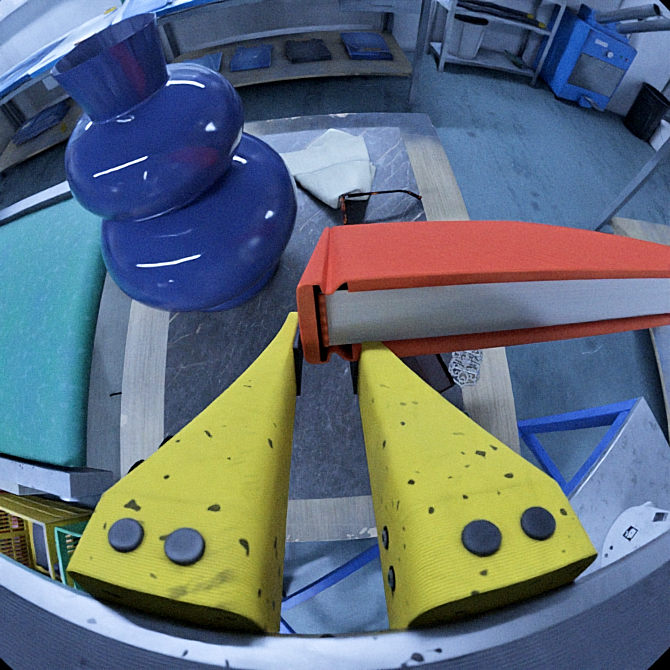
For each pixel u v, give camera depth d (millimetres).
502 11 1450
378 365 67
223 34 1757
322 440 423
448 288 75
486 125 1664
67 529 705
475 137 1620
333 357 459
